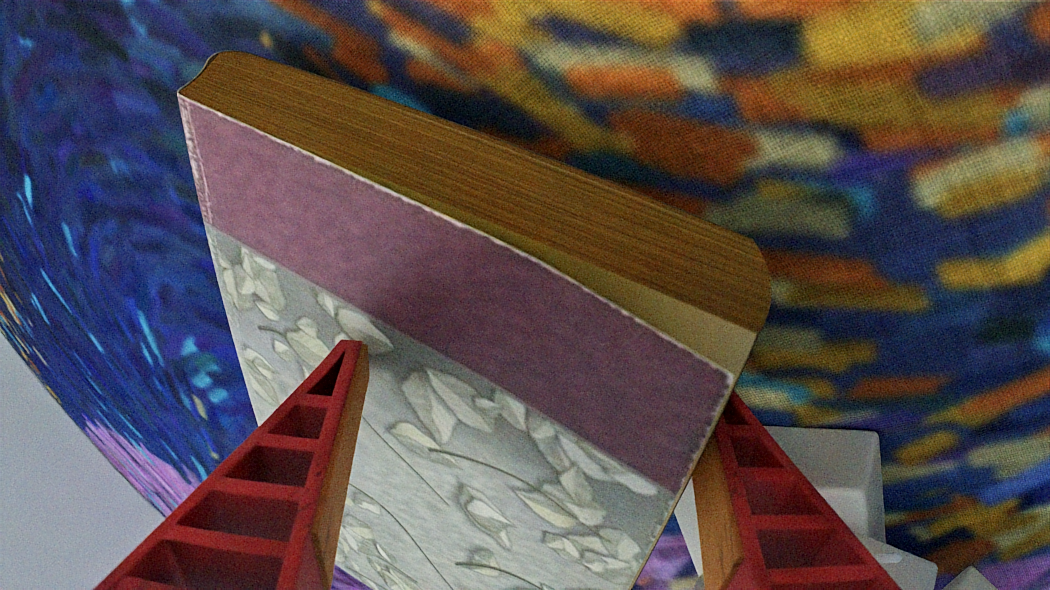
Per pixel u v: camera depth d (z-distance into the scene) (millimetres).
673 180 134
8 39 215
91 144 227
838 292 131
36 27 202
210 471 369
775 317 142
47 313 362
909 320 127
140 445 414
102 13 181
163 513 500
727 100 119
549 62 131
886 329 130
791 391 151
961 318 121
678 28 115
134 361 327
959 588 139
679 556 209
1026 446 128
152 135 205
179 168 208
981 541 149
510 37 131
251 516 108
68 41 198
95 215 256
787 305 139
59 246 295
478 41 135
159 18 171
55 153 245
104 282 290
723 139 124
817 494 115
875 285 126
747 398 158
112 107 207
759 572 101
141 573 92
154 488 465
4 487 432
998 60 92
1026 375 120
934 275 119
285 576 94
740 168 126
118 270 274
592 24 122
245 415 295
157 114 197
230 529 111
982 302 117
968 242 112
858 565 102
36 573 430
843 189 118
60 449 469
